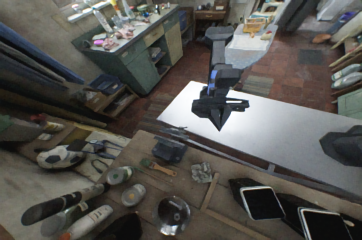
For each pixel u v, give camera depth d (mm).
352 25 1710
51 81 793
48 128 730
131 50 1186
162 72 1933
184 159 499
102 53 1114
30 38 895
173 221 389
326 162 438
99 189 420
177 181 459
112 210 429
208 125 573
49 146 745
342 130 490
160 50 1686
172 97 1802
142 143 560
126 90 1993
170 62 1982
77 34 1119
